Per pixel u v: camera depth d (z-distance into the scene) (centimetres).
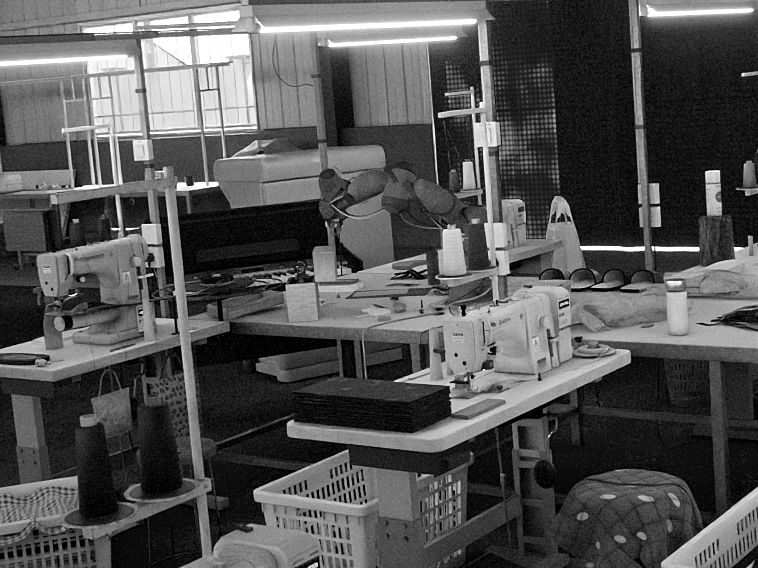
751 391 634.4
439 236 1387.8
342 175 842.1
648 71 1234.9
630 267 1170.7
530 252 755.1
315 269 582.0
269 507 480.2
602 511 413.8
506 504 479.0
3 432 770.0
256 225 754.9
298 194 827.7
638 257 1222.9
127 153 1617.6
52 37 568.1
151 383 564.9
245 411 772.8
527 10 1294.8
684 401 706.6
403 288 651.1
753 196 1197.6
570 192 1298.0
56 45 568.1
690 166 1225.9
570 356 473.6
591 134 1278.2
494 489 535.5
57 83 1685.0
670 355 483.4
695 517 420.0
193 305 1157.4
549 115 1301.1
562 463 626.1
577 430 649.5
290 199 825.1
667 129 1233.1
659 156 1242.2
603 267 1182.6
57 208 1500.9
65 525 236.5
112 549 558.8
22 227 1477.8
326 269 582.0
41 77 1556.8
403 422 398.1
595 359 471.1
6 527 466.0
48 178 1691.2
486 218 578.8
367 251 854.5
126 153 1618.6
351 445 409.7
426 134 1376.4
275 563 234.3
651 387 752.3
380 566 467.5
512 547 523.9
